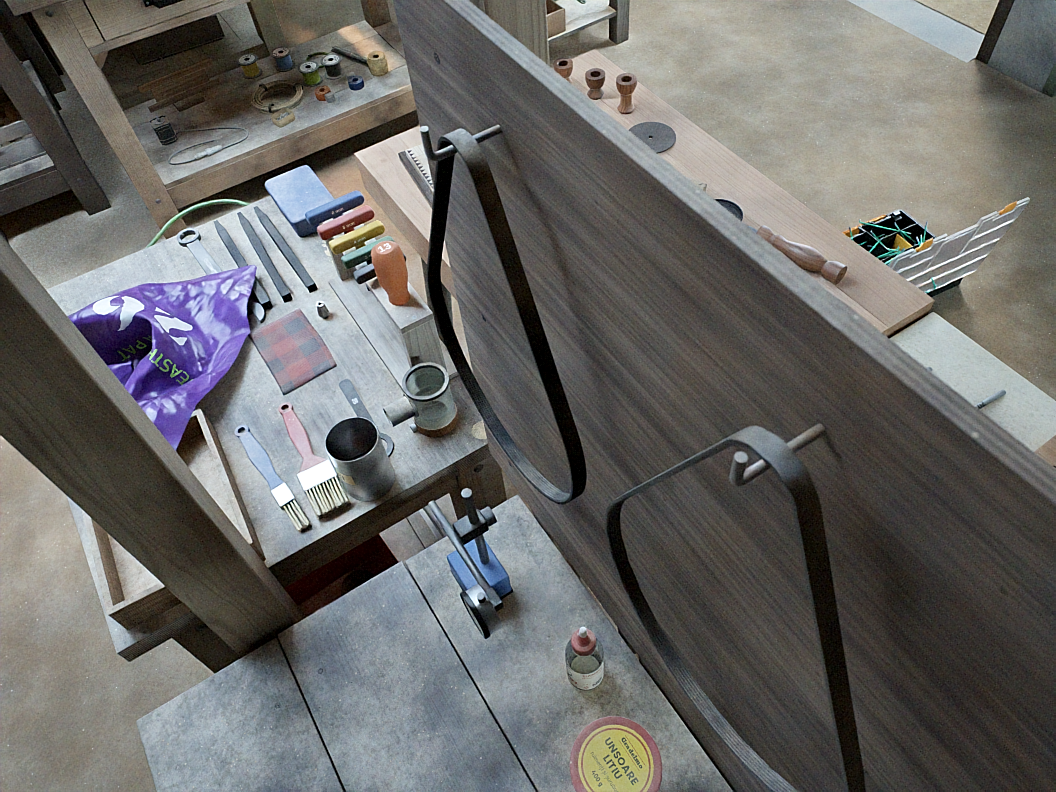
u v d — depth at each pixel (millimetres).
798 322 340
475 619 909
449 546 1104
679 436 500
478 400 809
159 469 758
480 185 501
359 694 994
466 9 485
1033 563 290
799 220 1447
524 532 1108
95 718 1855
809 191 2731
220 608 960
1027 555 291
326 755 956
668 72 3203
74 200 2987
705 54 3257
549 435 754
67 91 3423
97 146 3178
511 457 787
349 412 1265
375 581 1081
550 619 1032
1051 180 2672
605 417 599
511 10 529
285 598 1099
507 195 556
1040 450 1104
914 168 2759
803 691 525
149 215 2908
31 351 609
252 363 1340
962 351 1274
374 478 1128
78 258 2796
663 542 621
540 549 1091
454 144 498
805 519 352
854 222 2627
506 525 1117
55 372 631
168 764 964
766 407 394
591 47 3350
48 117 2645
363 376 1307
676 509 564
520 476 947
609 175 419
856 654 438
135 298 1327
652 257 421
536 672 994
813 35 3276
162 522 808
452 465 1198
